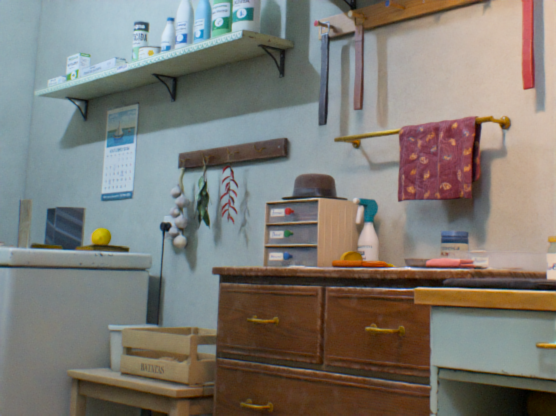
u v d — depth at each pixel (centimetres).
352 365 225.1
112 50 419.2
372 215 273.4
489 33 258.8
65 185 432.9
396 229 273.4
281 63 324.9
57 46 462.1
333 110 302.1
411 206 270.4
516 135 246.6
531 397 186.7
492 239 247.2
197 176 353.9
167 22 357.2
